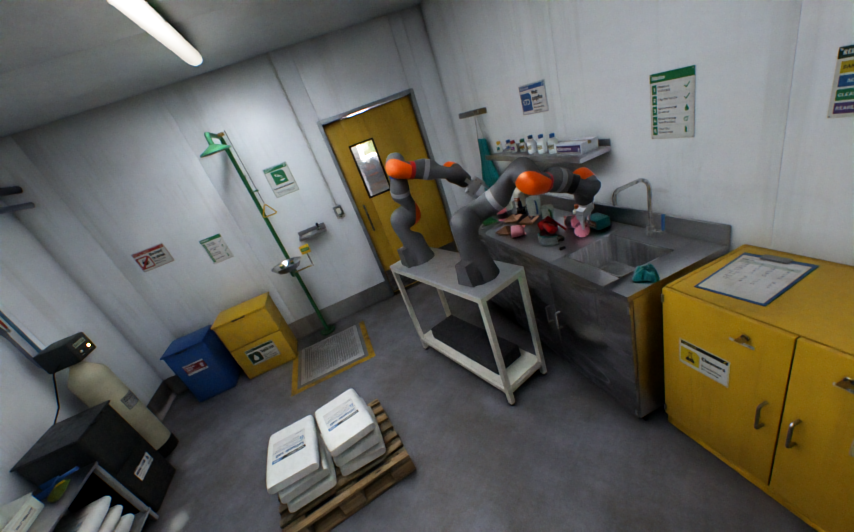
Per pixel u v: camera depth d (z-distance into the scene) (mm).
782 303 1189
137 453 2529
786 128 1243
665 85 1560
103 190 3088
